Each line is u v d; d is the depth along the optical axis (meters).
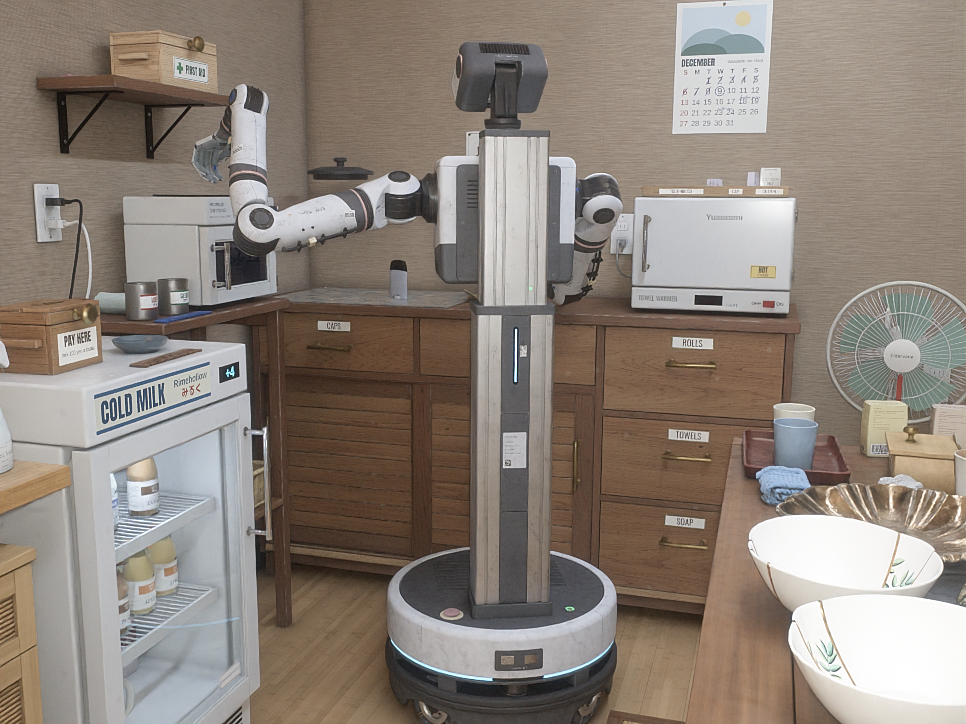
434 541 2.742
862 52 2.607
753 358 2.393
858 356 2.507
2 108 1.892
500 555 2.017
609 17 2.785
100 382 1.450
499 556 2.019
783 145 2.702
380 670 2.341
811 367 2.775
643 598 2.596
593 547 2.594
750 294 2.424
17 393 1.443
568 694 2.006
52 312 1.496
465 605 2.096
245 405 1.841
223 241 2.205
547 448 1.990
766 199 2.377
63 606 1.483
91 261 2.007
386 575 2.926
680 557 2.528
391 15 2.974
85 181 2.132
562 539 2.628
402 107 3.010
